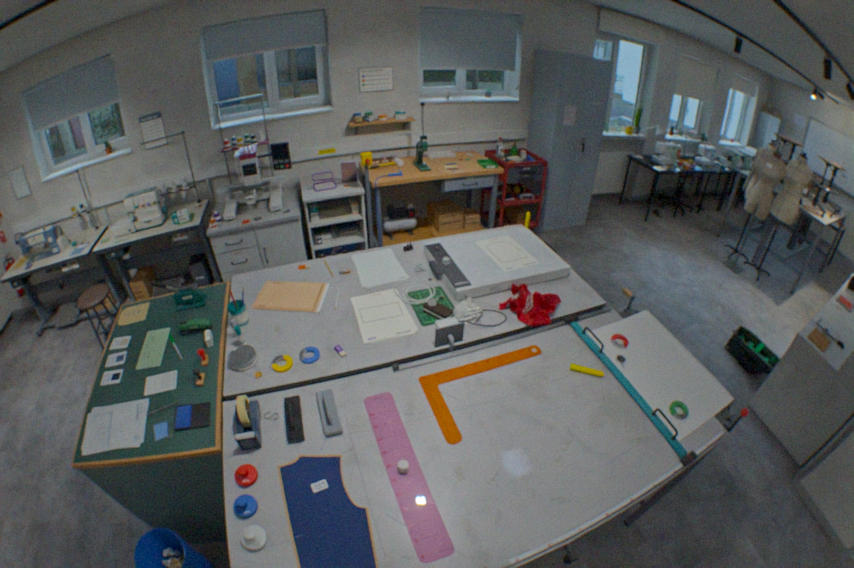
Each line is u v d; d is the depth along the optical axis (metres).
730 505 1.540
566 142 3.584
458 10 2.945
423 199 3.999
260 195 3.137
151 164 2.832
